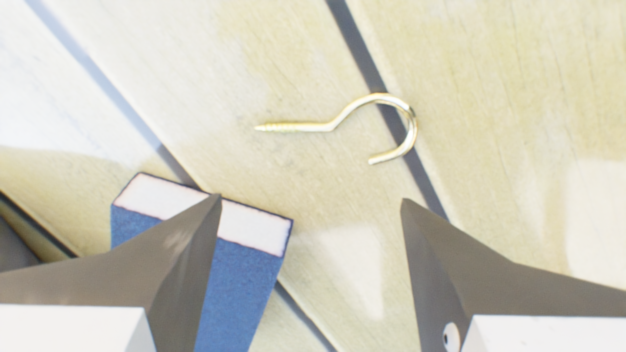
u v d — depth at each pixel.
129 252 0.093
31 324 0.069
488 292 0.081
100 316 0.071
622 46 0.124
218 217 0.129
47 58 0.154
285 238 0.175
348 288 0.209
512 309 0.077
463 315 0.077
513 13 0.123
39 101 0.166
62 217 0.207
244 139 0.163
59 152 0.181
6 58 0.156
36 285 0.080
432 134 0.150
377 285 0.204
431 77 0.138
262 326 0.240
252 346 0.255
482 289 0.081
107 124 0.168
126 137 0.171
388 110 0.147
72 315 0.071
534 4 0.120
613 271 0.177
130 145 0.173
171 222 0.109
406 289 0.203
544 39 0.126
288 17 0.133
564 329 0.071
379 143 0.156
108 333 0.068
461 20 0.126
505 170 0.155
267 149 0.165
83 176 0.188
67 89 0.161
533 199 0.161
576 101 0.136
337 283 0.208
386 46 0.134
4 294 0.078
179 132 0.166
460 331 0.079
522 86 0.135
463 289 0.081
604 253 0.172
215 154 0.170
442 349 0.089
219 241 0.165
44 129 0.174
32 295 0.078
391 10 0.127
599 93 0.133
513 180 0.157
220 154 0.169
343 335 0.234
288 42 0.137
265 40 0.138
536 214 0.165
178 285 0.091
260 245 0.168
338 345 0.241
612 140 0.142
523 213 0.166
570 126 0.141
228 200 0.182
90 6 0.139
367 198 0.172
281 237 0.174
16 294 0.078
